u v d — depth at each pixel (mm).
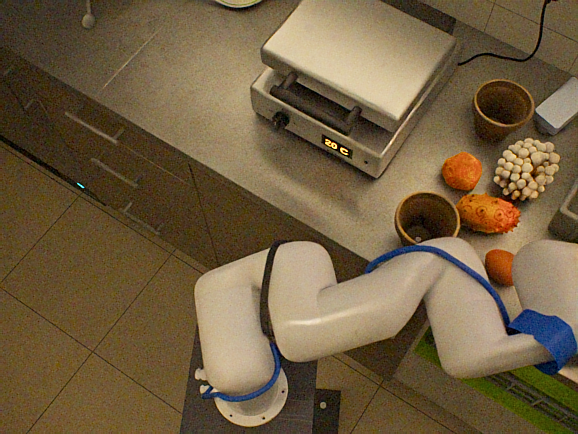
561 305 797
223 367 875
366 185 1353
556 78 1458
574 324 786
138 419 2054
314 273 872
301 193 1346
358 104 1236
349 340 837
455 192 1346
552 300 804
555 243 840
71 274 2246
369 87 1238
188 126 1410
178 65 1474
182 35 1508
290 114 1324
